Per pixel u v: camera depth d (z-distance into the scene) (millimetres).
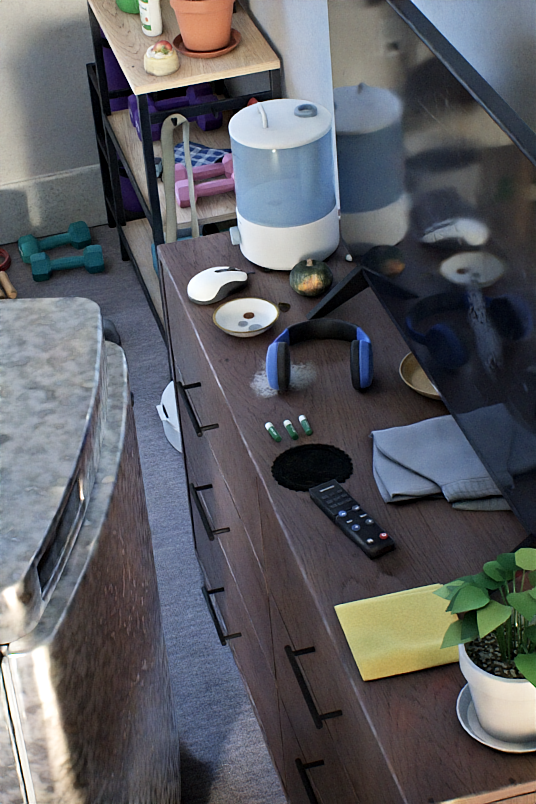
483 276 2324
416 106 2467
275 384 2779
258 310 3005
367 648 2291
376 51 2609
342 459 2645
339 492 2553
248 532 2876
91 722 2516
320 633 2416
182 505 3995
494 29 2653
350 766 2394
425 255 2570
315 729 2612
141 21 4229
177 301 3146
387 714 2202
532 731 2121
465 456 2594
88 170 5045
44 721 2403
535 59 2512
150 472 4111
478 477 2547
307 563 2458
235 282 3070
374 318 2966
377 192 2761
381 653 2270
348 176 2920
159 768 2940
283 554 2582
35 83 4894
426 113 2427
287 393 2808
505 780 2093
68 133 4989
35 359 2760
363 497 2568
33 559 2353
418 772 2117
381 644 2290
